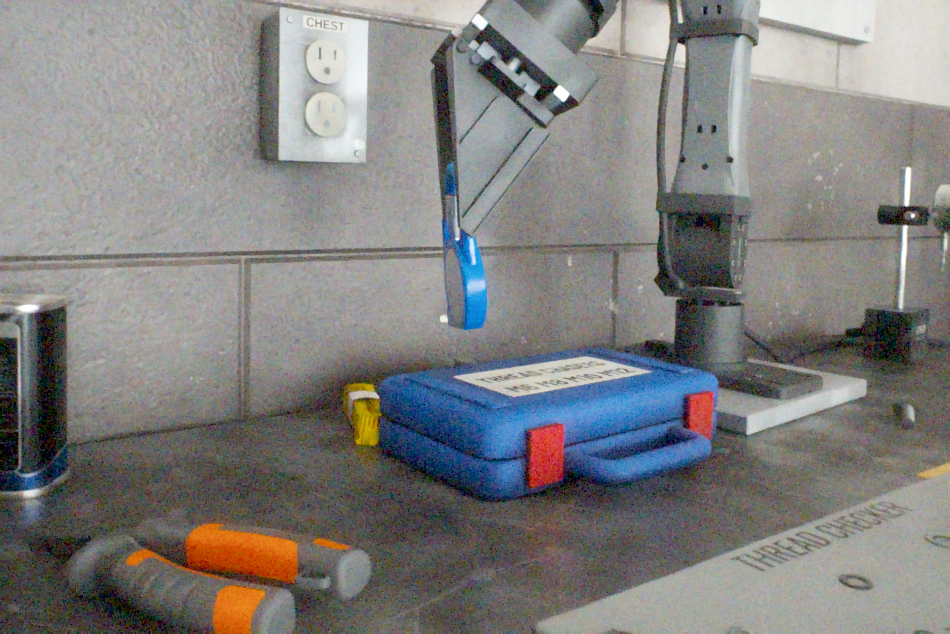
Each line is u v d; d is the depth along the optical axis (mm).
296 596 354
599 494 484
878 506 394
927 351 976
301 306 663
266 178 639
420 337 731
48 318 462
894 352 912
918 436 620
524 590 365
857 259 1143
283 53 595
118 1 570
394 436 533
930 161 1240
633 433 529
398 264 713
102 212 572
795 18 985
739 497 485
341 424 615
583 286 842
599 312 857
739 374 703
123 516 435
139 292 590
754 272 1007
